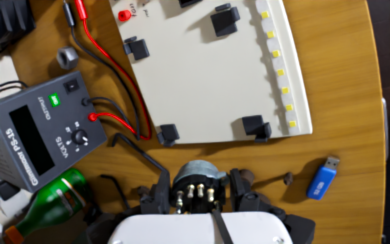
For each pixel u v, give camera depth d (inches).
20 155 9.40
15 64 17.96
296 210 9.63
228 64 8.81
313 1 7.31
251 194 6.42
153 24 9.83
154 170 13.10
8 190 13.80
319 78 7.86
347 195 8.33
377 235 8.00
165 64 10.09
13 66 18.31
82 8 11.81
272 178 9.77
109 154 14.71
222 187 7.78
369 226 8.11
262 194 10.20
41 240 16.13
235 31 8.20
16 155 9.24
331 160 8.07
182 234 4.42
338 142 8.05
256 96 8.64
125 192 15.29
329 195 8.71
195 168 7.90
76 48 13.29
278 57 7.83
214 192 7.31
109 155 14.74
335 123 7.95
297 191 9.37
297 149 8.90
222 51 8.78
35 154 10.00
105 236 5.10
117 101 12.82
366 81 7.11
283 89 7.97
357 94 7.35
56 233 17.44
